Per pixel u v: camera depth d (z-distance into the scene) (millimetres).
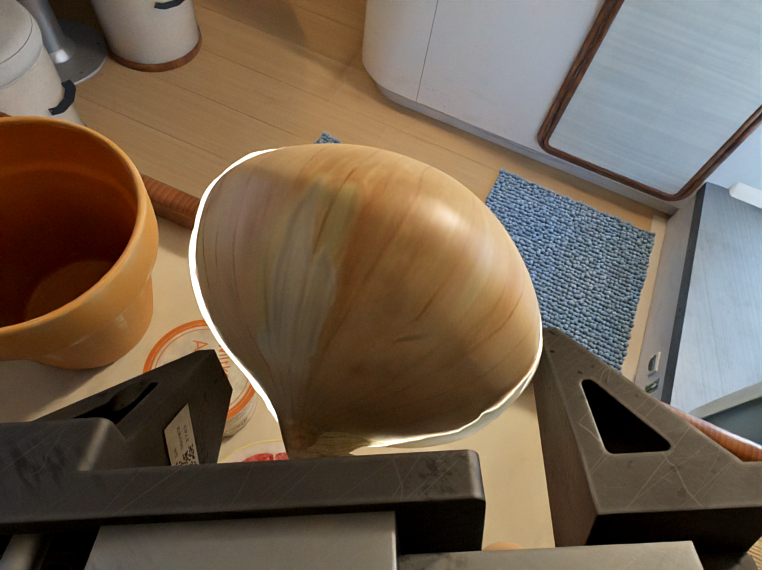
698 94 1334
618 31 1290
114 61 1754
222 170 1605
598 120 1504
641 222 1715
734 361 1270
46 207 363
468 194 106
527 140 1678
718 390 1229
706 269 1388
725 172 1495
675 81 1331
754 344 1299
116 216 364
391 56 1631
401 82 1691
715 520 93
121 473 75
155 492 73
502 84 1552
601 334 1490
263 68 1824
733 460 96
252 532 70
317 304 92
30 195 351
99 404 102
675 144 1469
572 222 1662
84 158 336
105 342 339
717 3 1161
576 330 1482
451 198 98
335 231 90
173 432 103
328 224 90
